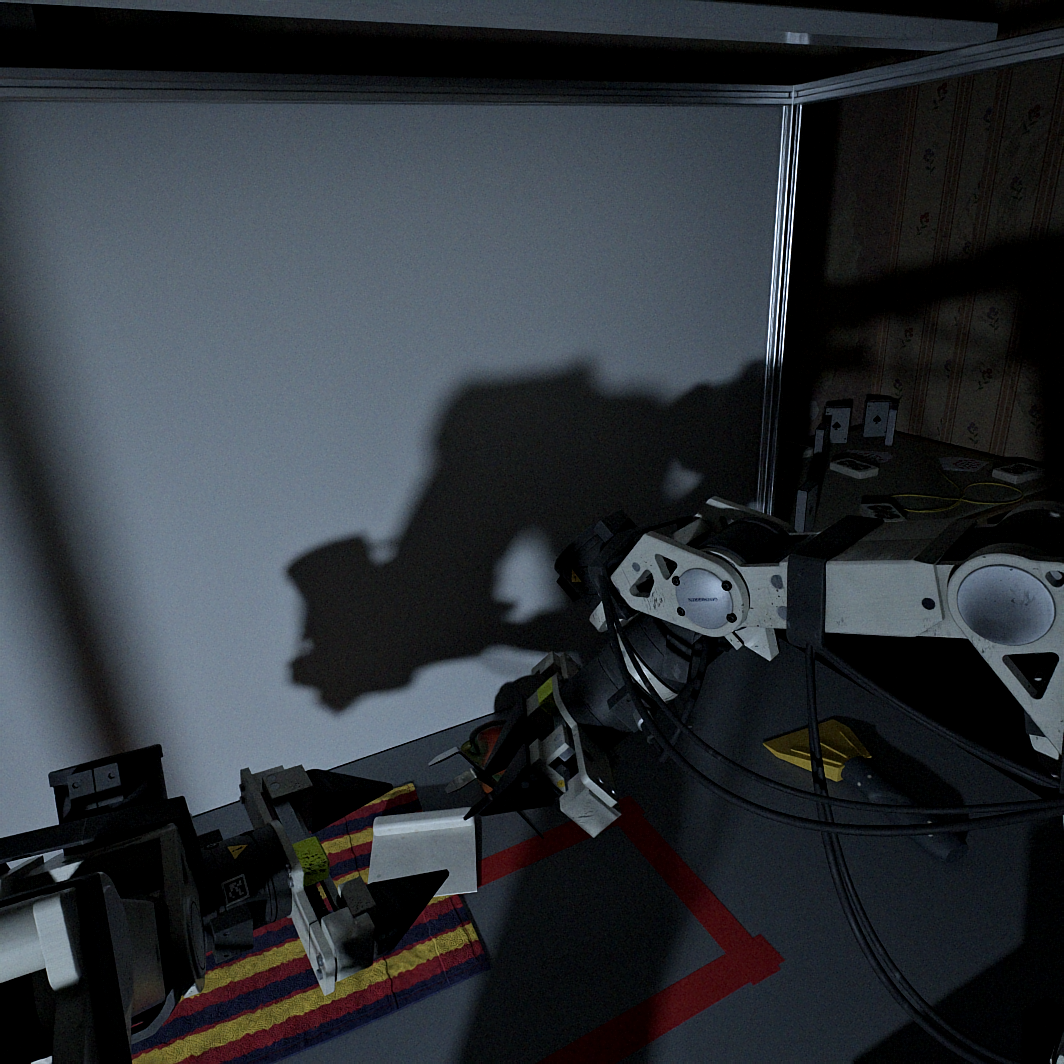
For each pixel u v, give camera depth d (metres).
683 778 0.813
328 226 0.672
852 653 1.813
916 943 0.622
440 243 0.721
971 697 1.389
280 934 0.657
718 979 0.601
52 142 0.567
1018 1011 0.566
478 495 0.828
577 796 0.453
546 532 0.884
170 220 0.617
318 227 0.669
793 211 0.873
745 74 1.555
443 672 0.882
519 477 0.844
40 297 0.594
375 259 0.699
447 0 0.446
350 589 0.795
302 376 0.703
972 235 1.712
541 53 1.348
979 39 0.639
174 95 0.575
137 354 0.637
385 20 0.462
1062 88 1.495
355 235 0.685
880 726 0.876
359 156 0.665
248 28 1.133
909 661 1.734
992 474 1.626
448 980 0.610
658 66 1.460
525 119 0.720
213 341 0.660
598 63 1.402
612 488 0.907
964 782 0.787
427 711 0.890
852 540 0.400
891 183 1.840
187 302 0.641
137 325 0.630
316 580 0.774
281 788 0.503
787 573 0.396
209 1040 0.574
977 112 1.644
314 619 0.787
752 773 0.371
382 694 0.854
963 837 0.696
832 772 0.791
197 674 0.749
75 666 0.695
